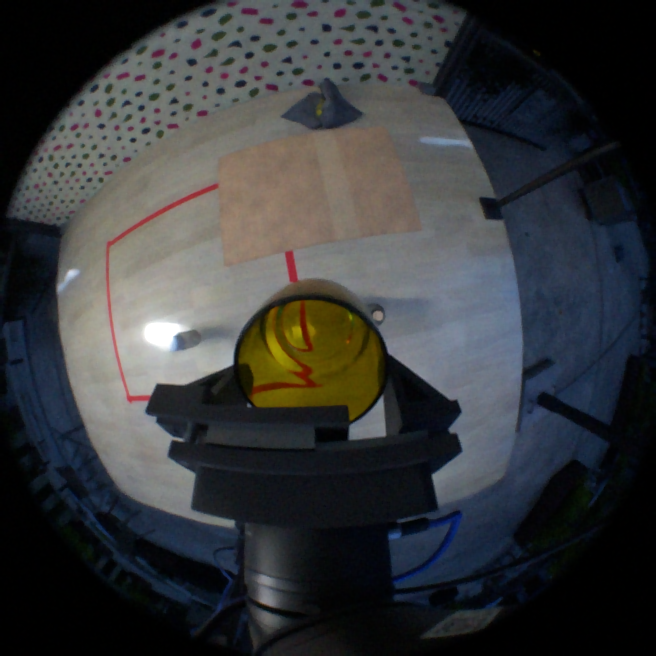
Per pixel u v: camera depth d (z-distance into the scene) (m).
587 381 1.323
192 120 0.387
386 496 0.054
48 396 1.403
